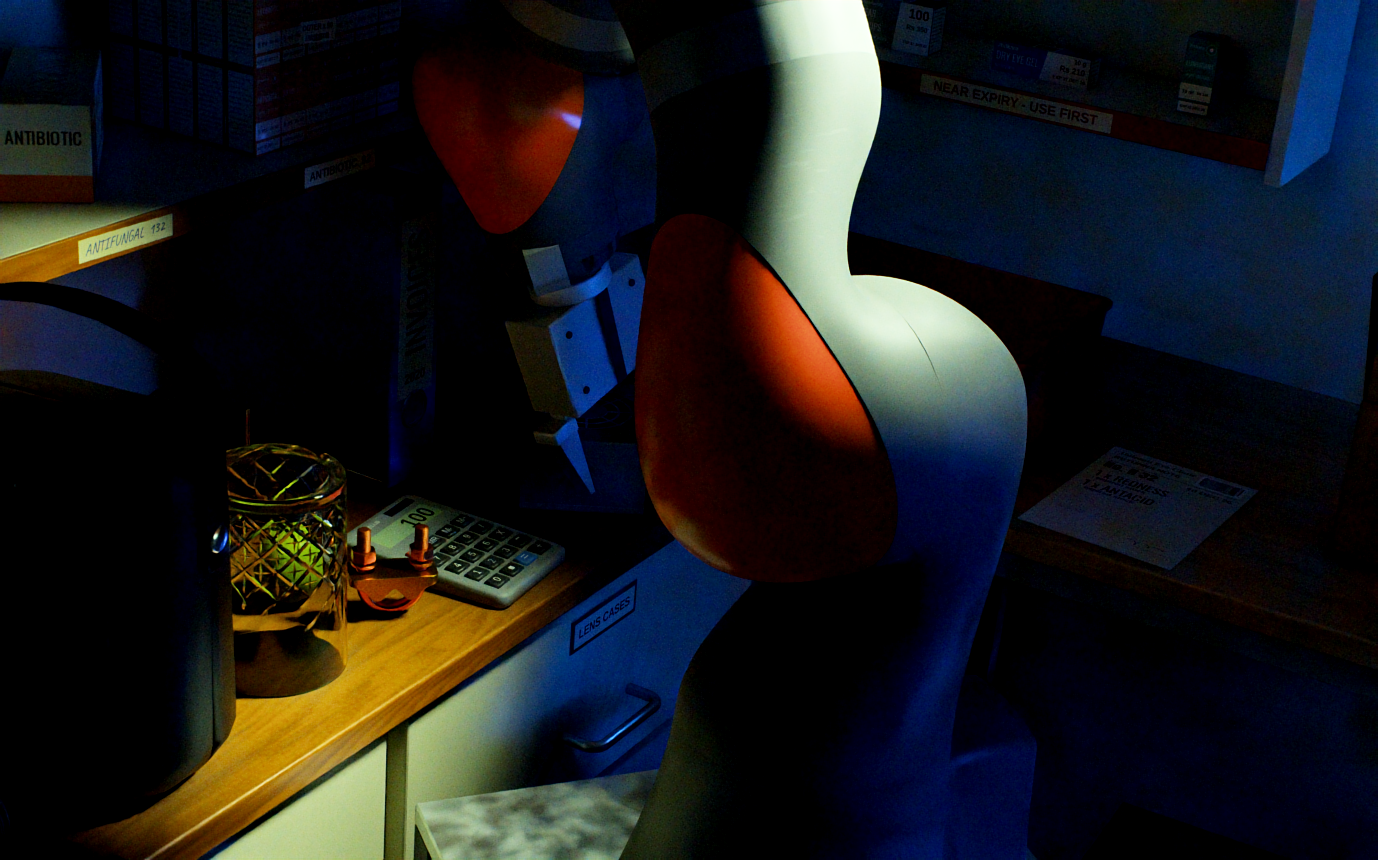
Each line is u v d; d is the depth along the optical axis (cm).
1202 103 204.5
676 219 121.9
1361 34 207.2
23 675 129.2
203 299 180.6
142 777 130.3
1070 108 206.8
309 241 172.2
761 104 120.1
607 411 178.1
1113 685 244.0
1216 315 223.8
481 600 159.1
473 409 192.0
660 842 133.7
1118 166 224.2
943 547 125.1
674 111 123.0
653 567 177.2
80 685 127.9
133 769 129.8
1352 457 180.2
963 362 121.0
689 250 120.1
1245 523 188.6
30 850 127.9
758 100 120.2
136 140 162.5
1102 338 227.8
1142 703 242.8
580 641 169.5
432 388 177.4
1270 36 211.8
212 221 153.4
